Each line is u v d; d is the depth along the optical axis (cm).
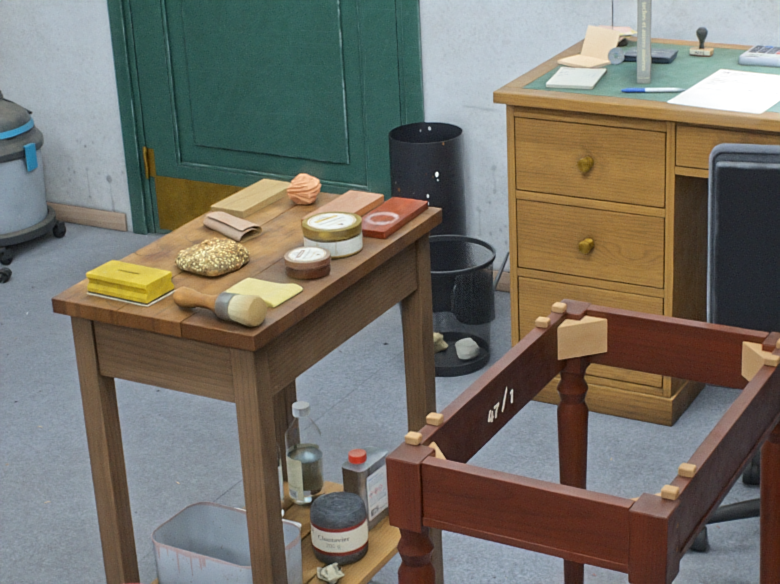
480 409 238.7
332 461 367.9
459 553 329.0
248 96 476.3
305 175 292.7
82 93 506.1
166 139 496.5
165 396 403.6
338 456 370.0
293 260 259.4
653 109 347.2
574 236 370.5
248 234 280.1
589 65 378.6
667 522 201.9
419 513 220.6
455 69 438.7
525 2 421.6
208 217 284.6
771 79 362.5
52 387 411.6
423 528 221.9
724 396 388.5
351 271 262.7
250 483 253.4
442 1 433.3
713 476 218.9
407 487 220.0
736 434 225.9
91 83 502.9
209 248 263.8
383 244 272.6
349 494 294.9
